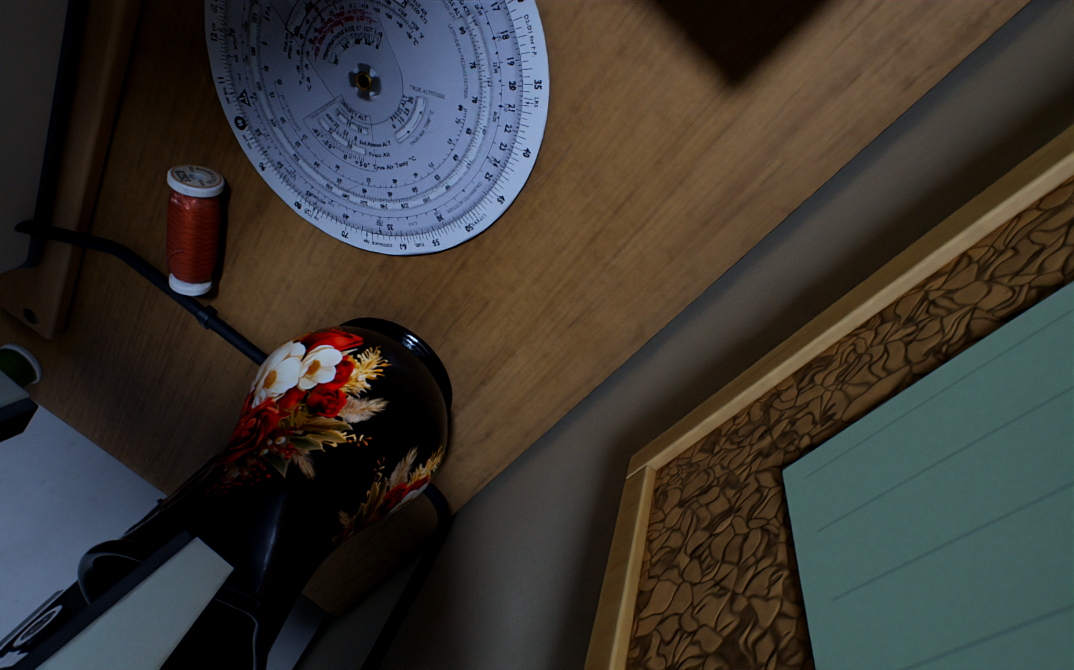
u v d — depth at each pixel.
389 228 0.272
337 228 0.281
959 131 0.171
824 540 0.092
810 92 0.203
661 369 0.247
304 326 0.322
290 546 0.208
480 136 0.240
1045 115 0.142
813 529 0.096
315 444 0.235
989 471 0.077
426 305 0.292
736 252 0.236
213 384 0.367
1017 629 0.062
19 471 0.455
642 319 0.262
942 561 0.074
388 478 0.254
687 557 0.121
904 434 0.093
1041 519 0.068
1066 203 0.099
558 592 0.186
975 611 0.067
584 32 0.214
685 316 0.268
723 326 0.222
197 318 0.329
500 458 0.328
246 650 0.217
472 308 0.285
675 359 0.241
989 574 0.068
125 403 0.403
